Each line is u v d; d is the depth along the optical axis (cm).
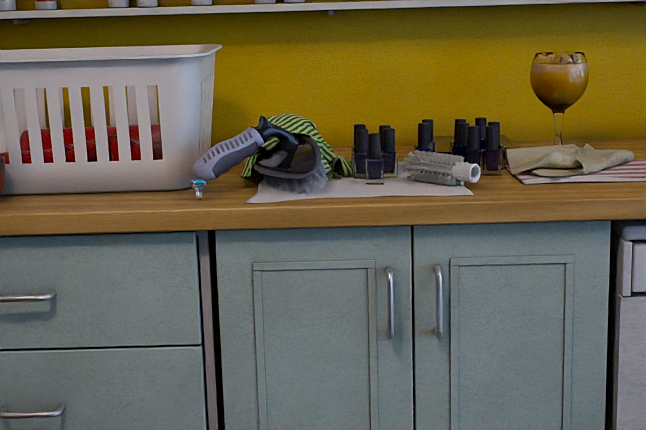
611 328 165.3
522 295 159.0
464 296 159.1
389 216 154.4
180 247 157.8
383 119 213.5
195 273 158.6
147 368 161.8
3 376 162.3
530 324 159.9
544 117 213.2
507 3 199.1
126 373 162.0
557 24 209.3
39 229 155.2
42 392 162.8
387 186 167.7
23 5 209.3
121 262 158.3
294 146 167.0
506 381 161.9
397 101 212.8
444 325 160.1
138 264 158.4
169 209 154.7
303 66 211.4
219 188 170.4
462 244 157.4
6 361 161.7
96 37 210.5
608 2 208.4
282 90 212.4
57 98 164.2
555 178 166.7
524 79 211.7
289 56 211.0
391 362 161.4
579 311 159.4
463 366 161.4
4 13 200.2
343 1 208.7
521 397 162.4
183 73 163.7
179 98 164.6
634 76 211.4
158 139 178.9
